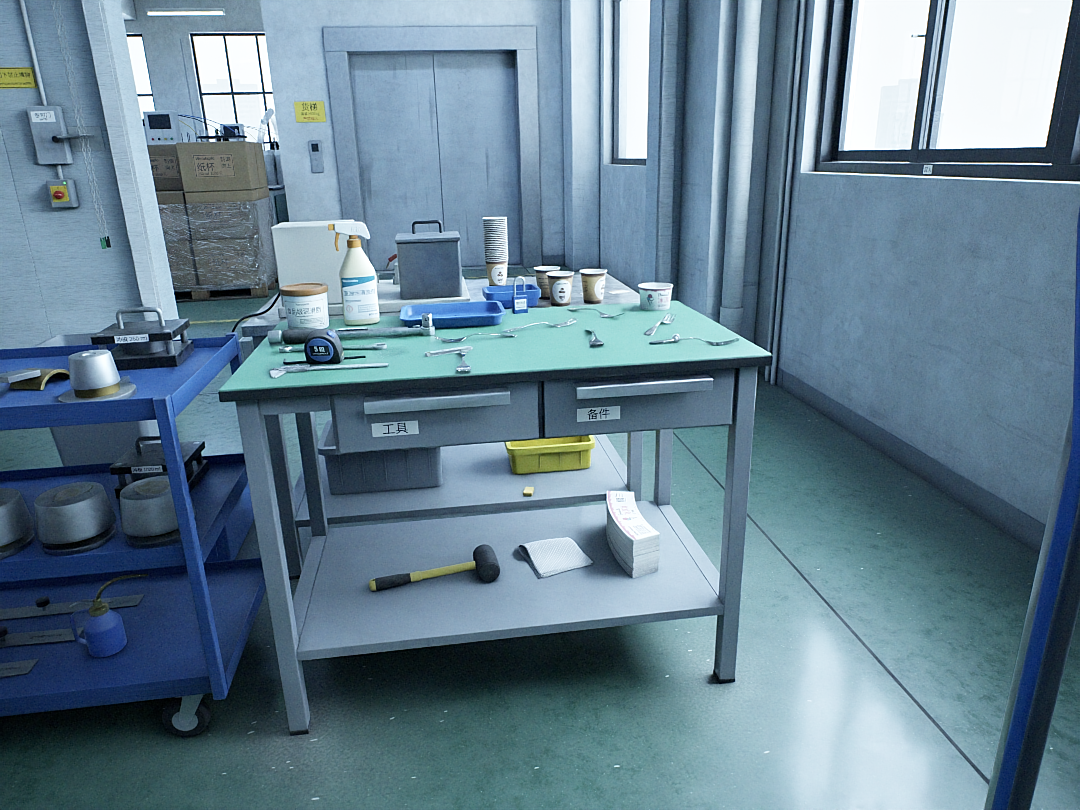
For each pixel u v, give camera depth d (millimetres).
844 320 3287
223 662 1663
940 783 1477
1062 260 2127
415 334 1749
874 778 1493
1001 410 2400
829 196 3338
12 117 3811
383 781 1520
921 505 2615
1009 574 2183
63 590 1965
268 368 1496
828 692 1732
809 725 1635
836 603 2068
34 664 1670
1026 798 912
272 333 1671
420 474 2372
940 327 2663
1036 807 1418
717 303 4131
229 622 1807
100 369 1430
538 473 2479
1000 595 2083
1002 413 2396
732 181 3833
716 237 4011
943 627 1953
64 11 3698
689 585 1781
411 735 1639
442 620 1674
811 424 3407
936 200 2637
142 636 1763
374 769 1551
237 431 3528
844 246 3246
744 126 3727
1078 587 815
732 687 1757
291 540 2222
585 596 1749
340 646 1594
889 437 3010
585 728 1645
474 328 1792
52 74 3776
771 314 3944
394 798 1479
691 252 4295
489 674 1825
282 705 1741
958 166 2614
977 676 1770
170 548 1479
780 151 3769
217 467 1925
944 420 2676
